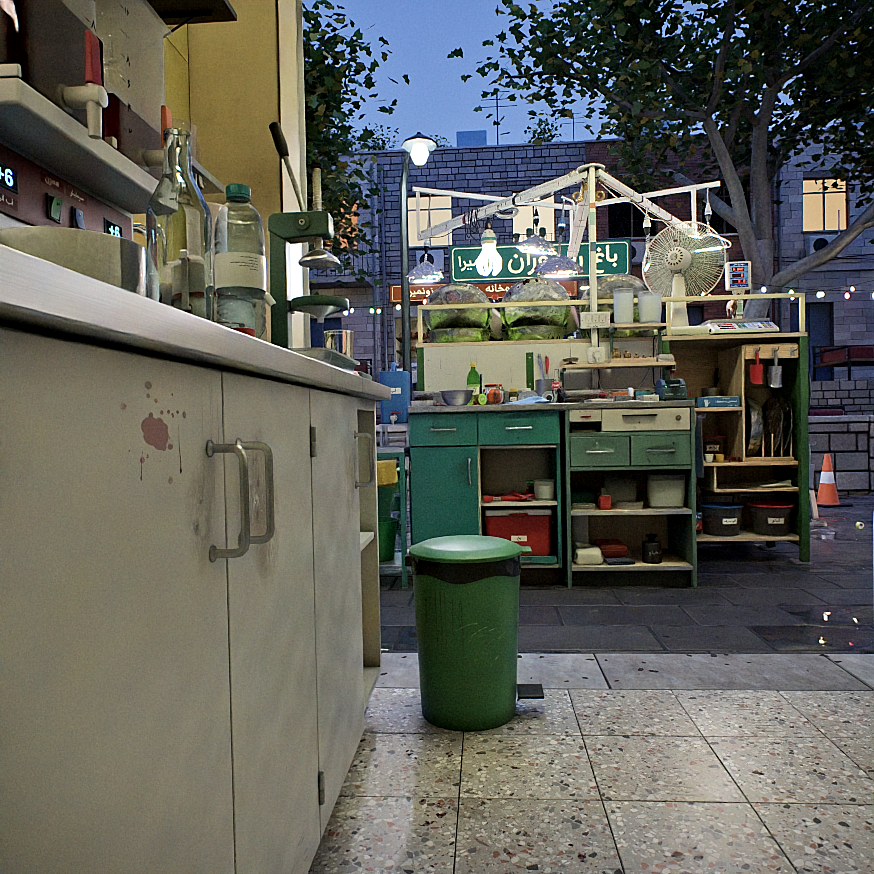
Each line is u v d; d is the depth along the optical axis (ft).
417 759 5.344
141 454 1.880
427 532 10.898
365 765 5.267
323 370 3.675
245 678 2.644
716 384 13.298
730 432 12.828
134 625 1.825
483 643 5.766
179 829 2.063
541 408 10.676
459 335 12.580
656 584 10.741
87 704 1.605
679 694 6.493
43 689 1.449
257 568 2.806
